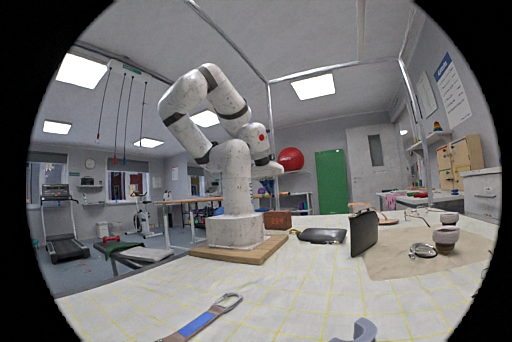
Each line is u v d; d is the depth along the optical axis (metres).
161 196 5.863
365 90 2.550
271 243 0.458
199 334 0.158
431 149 1.678
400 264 0.263
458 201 0.820
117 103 2.188
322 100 2.949
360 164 3.328
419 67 1.455
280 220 0.683
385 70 1.954
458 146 0.936
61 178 3.026
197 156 0.516
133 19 0.954
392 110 2.926
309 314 0.186
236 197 0.454
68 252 1.851
